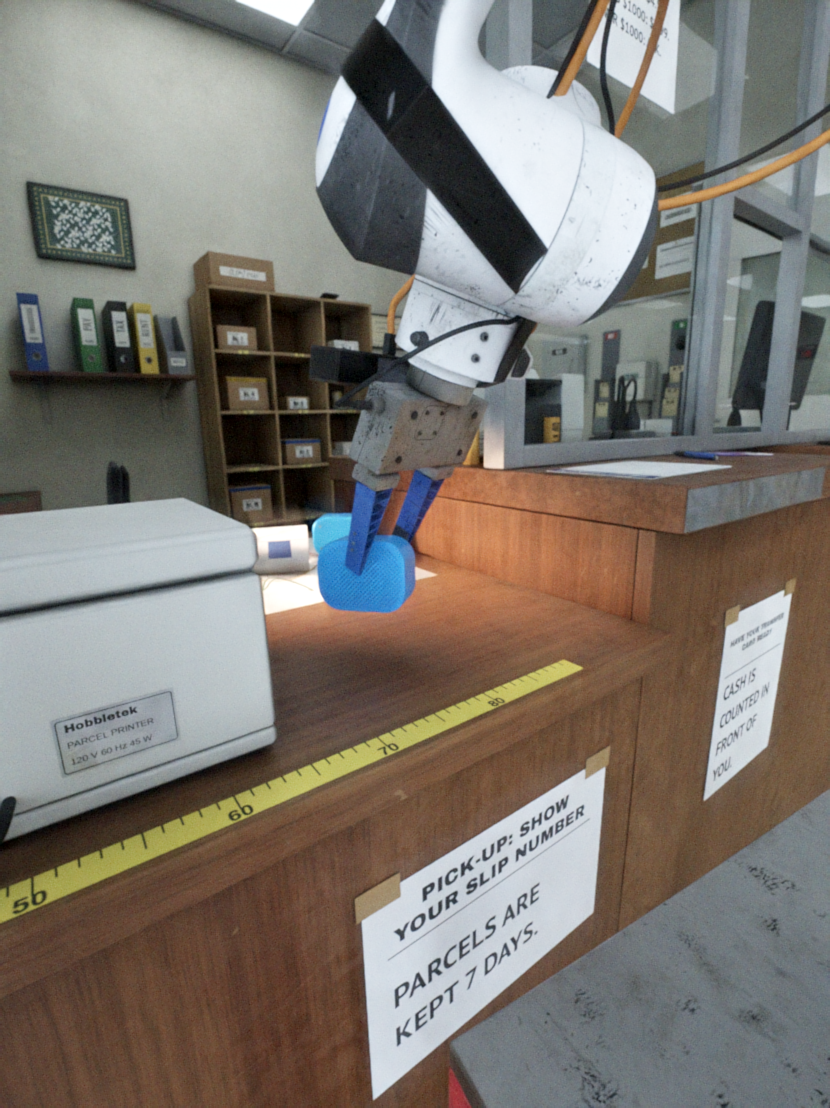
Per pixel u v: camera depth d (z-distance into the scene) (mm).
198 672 310
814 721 1006
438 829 421
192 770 318
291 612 616
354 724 382
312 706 408
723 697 714
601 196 246
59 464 2601
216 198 2798
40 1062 270
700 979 282
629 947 302
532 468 713
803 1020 260
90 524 332
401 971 425
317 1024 382
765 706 821
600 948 302
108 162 2494
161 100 2571
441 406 403
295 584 723
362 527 434
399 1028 437
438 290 352
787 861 357
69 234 2444
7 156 2276
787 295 1138
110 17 2391
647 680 580
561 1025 263
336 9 2551
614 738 560
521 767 471
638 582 560
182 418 2898
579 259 259
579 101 291
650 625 562
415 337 358
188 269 2783
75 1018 277
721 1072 240
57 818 278
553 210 243
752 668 759
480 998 500
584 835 559
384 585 470
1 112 2236
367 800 332
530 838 499
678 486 510
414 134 214
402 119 211
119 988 289
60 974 269
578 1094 234
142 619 286
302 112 2973
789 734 925
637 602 564
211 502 3016
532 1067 245
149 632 290
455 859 439
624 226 254
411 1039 449
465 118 220
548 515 647
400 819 394
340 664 479
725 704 723
